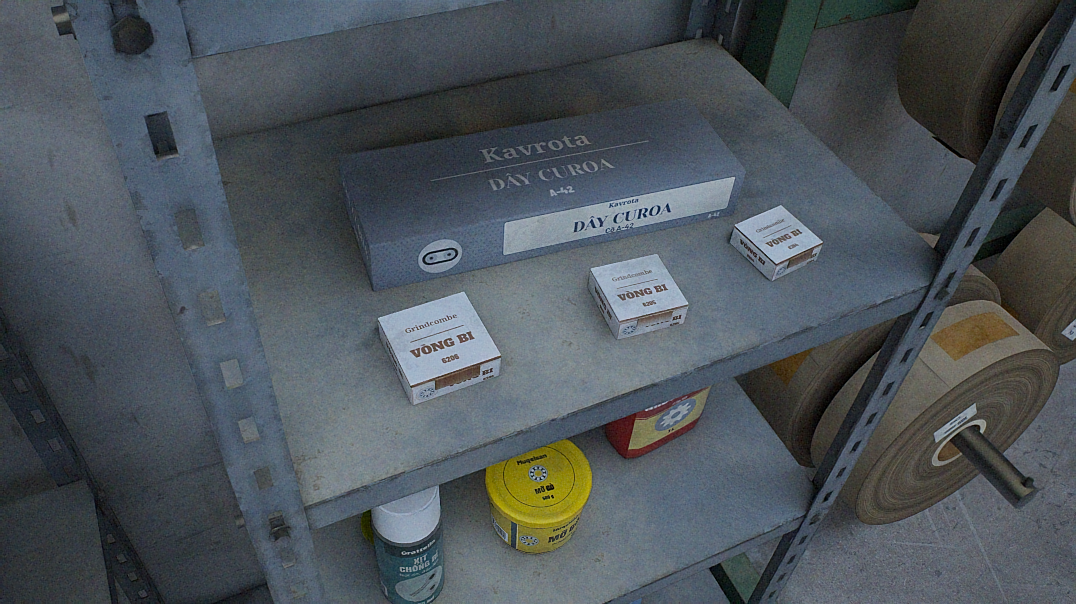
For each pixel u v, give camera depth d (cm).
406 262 69.8
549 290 72.3
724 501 103.9
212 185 37.9
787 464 107.9
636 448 104.9
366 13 35.8
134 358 99.9
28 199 81.1
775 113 90.9
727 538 100.7
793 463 108.0
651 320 68.6
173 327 99.3
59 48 73.2
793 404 130.0
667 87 92.7
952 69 94.1
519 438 63.7
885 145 135.6
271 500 55.4
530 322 69.8
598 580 96.3
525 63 95.3
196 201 38.1
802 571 153.0
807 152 86.9
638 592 96.9
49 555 91.9
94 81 32.6
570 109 89.0
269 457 52.4
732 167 76.4
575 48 96.8
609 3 94.6
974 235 72.8
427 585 89.7
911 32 97.8
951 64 94.1
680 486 104.9
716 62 96.6
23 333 91.0
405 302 70.4
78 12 30.7
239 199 77.1
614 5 95.1
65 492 96.8
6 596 88.7
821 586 151.4
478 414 63.7
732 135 87.9
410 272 70.7
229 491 124.1
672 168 75.8
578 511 93.2
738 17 104.1
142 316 96.3
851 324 74.3
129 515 118.2
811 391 128.9
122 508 116.6
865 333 125.0
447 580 95.2
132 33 31.4
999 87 94.9
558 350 68.1
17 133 76.5
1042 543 159.5
